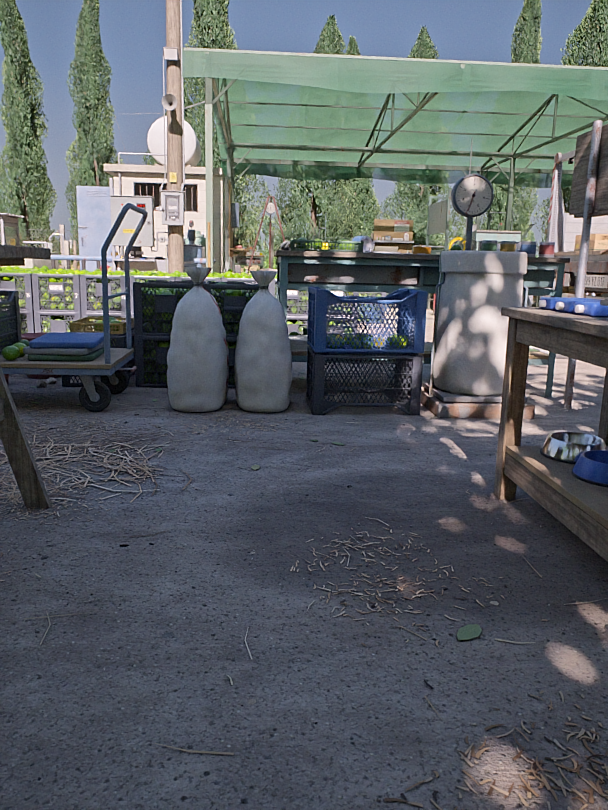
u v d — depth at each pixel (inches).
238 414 126.18
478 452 104.38
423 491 85.52
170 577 60.63
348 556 65.68
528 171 611.13
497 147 563.54
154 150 509.75
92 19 664.58
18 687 44.65
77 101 661.85
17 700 43.33
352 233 746.56
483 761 38.94
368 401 128.07
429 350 152.15
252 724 41.60
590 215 130.41
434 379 135.26
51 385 149.81
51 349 122.90
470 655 49.57
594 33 686.80
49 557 64.13
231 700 43.80
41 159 672.96
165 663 47.61
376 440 110.06
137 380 150.16
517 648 50.65
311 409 129.24
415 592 58.95
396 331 125.81
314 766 38.25
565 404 138.46
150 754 38.87
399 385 141.16
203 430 113.24
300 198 686.51
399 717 42.57
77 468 91.52
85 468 90.99
